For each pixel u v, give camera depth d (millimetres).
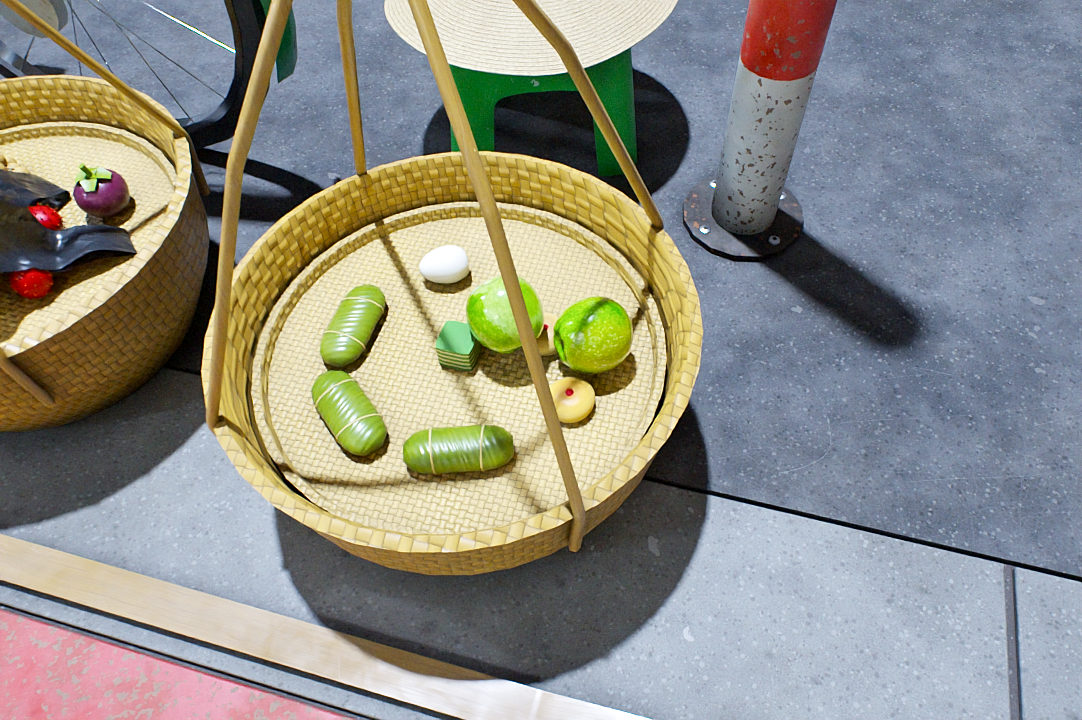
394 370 824
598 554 853
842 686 770
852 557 843
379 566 853
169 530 885
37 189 955
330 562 858
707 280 1068
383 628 815
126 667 801
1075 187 1146
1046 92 1269
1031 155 1187
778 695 767
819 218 1127
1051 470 893
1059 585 819
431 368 824
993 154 1191
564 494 738
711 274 1074
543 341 812
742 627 805
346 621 821
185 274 925
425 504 736
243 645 795
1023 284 1047
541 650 798
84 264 923
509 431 778
